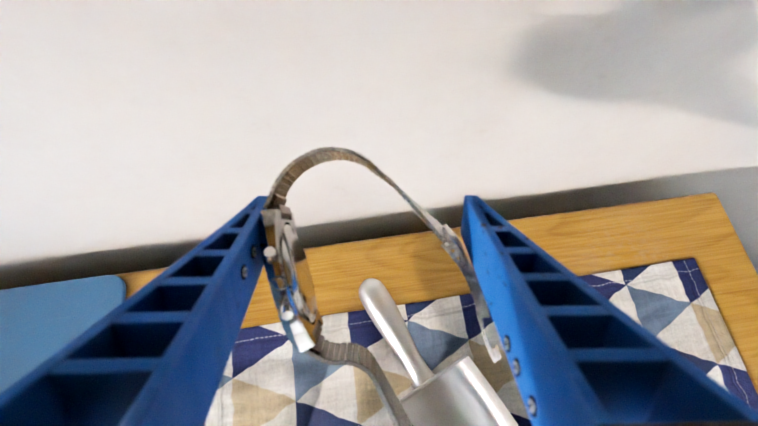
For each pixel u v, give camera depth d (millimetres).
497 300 99
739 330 286
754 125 294
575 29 187
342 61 184
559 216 319
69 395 65
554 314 78
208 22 157
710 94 250
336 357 120
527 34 186
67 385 65
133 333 75
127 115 195
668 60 216
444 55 190
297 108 208
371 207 322
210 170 245
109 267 353
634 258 306
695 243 310
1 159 210
